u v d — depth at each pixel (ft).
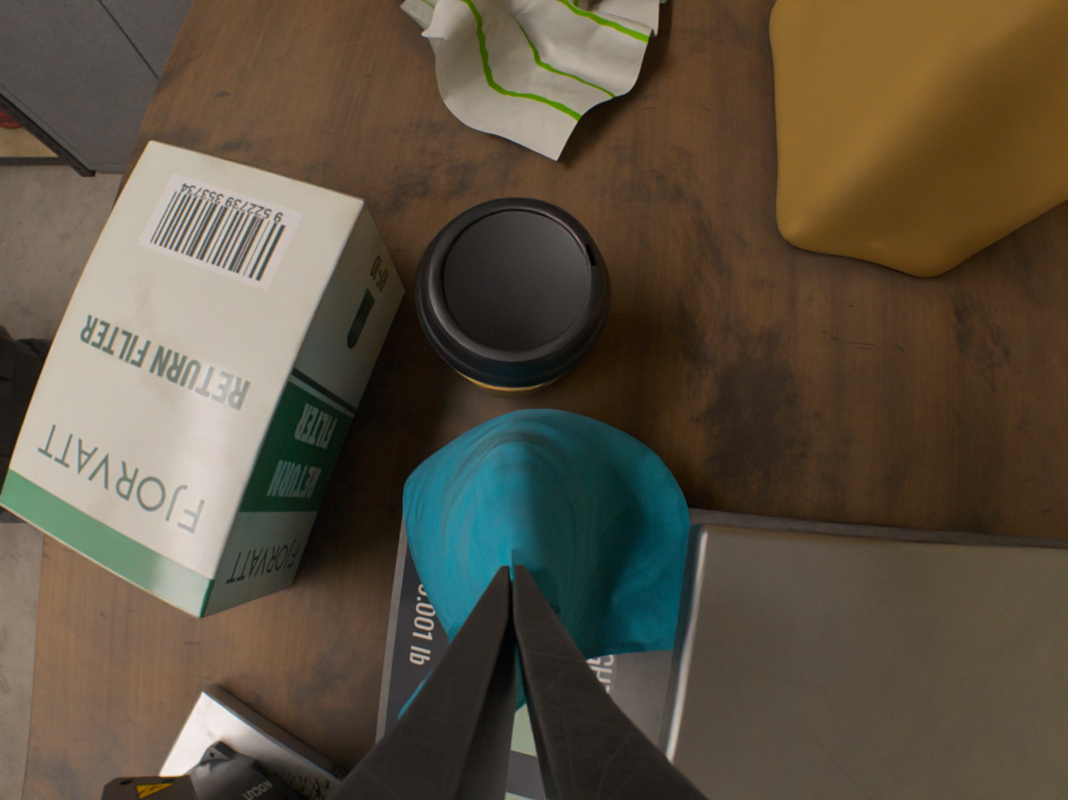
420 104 1.102
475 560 0.482
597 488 0.673
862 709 0.614
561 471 0.556
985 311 1.085
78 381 0.678
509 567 0.364
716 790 0.597
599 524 0.688
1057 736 0.611
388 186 1.075
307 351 0.719
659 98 1.121
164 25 2.489
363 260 0.792
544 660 0.284
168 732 0.917
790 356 1.053
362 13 1.134
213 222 0.713
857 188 0.832
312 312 0.701
